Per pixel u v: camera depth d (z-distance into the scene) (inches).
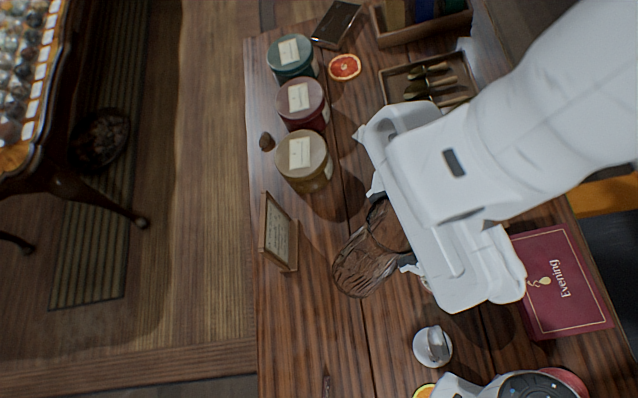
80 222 87.43
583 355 25.09
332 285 30.96
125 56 105.80
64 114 65.13
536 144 8.38
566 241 25.61
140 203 85.29
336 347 29.11
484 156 9.35
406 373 27.28
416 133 9.75
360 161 34.50
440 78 35.34
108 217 85.90
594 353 24.98
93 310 78.02
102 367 72.81
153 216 83.05
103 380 71.77
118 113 95.07
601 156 7.76
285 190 35.30
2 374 77.76
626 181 54.18
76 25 71.68
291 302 31.27
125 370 71.42
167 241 79.74
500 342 26.54
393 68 36.37
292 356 29.66
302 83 35.27
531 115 8.16
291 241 32.67
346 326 29.50
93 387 71.75
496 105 9.04
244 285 71.84
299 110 34.20
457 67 35.33
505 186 9.42
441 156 9.57
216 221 78.57
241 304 70.59
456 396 18.84
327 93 38.29
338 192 33.90
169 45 103.06
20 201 95.12
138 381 69.99
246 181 80.38
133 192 86.90
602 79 6.80
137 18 110.98
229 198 79.86
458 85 34.60
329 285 31.02
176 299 74.26
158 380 69.12
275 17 96.79
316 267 31.85
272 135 38.00
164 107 94.67
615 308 45.55
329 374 28.52
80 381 72.87
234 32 98.51
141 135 93.06
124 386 70.30
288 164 32.36
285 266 30.57
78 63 70.20
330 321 29.94
